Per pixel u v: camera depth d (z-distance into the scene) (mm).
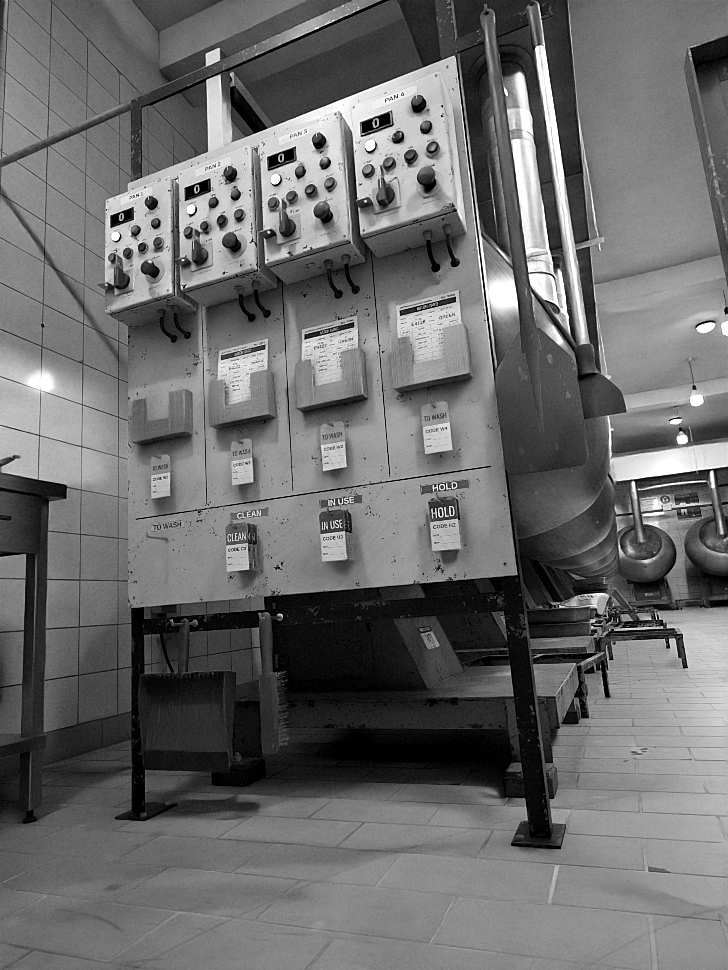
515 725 1586
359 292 1514
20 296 2332
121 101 3045
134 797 1555
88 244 2700
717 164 877
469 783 1612
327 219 1436
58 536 2340
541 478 1732
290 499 1499
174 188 1674
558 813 1343
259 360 1584
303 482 1493
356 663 1933
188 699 1513
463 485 1344
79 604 2388
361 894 1029
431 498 1327
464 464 1351
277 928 938
